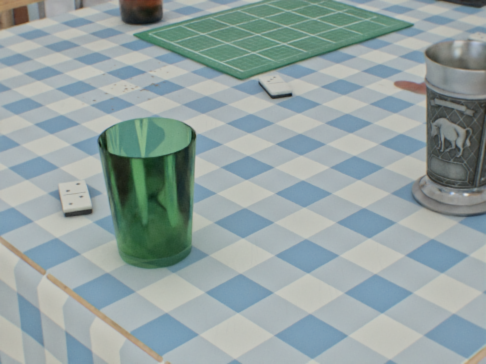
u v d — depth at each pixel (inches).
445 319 23.36
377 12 48.03
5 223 28.45
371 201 29.22
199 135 34.18
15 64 41.95
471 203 28.23
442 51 28.36
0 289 28.10
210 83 39.05
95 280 25.43
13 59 42.61
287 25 45.80
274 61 40.98
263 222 28.17
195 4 50.10
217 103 36.98
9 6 53.79
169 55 42.47
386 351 22.25
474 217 28.11
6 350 28.94
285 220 28.24
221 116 35.77
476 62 28.45
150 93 38.16
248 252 26.60
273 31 44.95
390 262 25.92
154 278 25.47
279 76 38.67
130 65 41.36
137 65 41.34
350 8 48.33
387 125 34.63
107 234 27.72
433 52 28.12
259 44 43.18
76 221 28.48
